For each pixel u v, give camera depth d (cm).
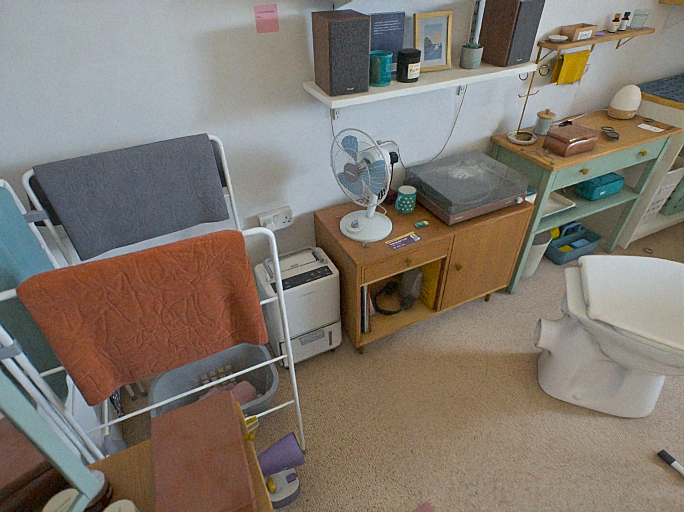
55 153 128.1
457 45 171.0
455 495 147.6
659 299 145.4
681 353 131.0
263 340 108.3
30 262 105.1
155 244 159.4
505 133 206.1
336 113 161.6
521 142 194.1
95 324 86.7
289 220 178.0
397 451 159.7
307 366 190.8
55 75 117.7
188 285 90.8
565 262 246.1
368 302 174.6
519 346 199.1
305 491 148.9
